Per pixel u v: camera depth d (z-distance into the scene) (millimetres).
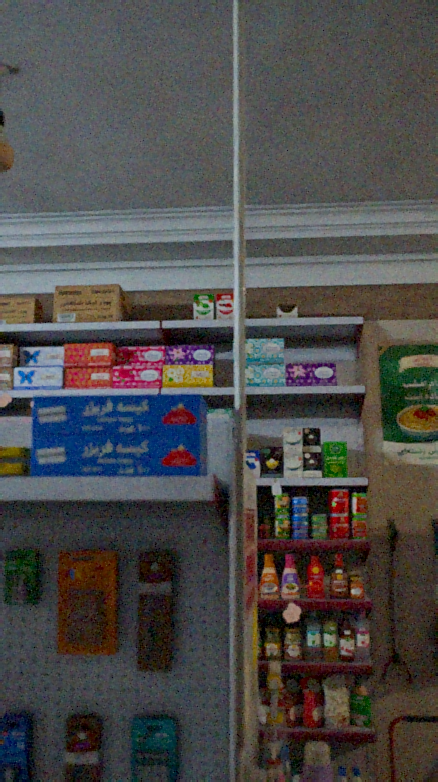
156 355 3804
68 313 3797
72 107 2864
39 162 3312
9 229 3940
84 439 1083
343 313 4071
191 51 2517
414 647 3763
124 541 1443
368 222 3779
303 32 2418
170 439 1072
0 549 1462
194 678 1390
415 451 3916
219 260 4138
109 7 2299
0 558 1321
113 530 1448
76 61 2573
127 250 4013
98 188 3575
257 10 2312
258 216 3812
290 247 3966
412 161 3299
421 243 3905
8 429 1504
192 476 1056
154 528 1442
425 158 3271
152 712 1387
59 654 1419
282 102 2829
